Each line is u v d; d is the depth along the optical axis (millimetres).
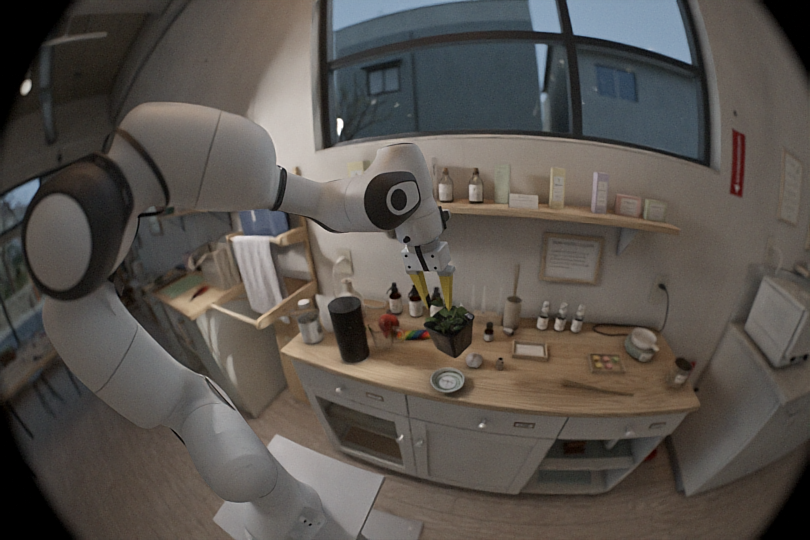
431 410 726
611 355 695
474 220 911
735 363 516
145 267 2660
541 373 701
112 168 97
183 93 1129
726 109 361
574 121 711
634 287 783
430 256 496
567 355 753
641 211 681
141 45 979
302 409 1491
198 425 222
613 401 542
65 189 56
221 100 1050
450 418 716
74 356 86
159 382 176
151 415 156
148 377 164
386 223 379
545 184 779
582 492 751
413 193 398
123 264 2688
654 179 621
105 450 635
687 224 614
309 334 865
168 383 189
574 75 638
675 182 587
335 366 790
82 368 93
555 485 826
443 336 565
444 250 506
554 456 763
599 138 701
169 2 689
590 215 628
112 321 138
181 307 1062
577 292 877
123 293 2662
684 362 511
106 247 99
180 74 1074
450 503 922
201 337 1092
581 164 709
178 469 839
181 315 1126
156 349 194
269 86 935
